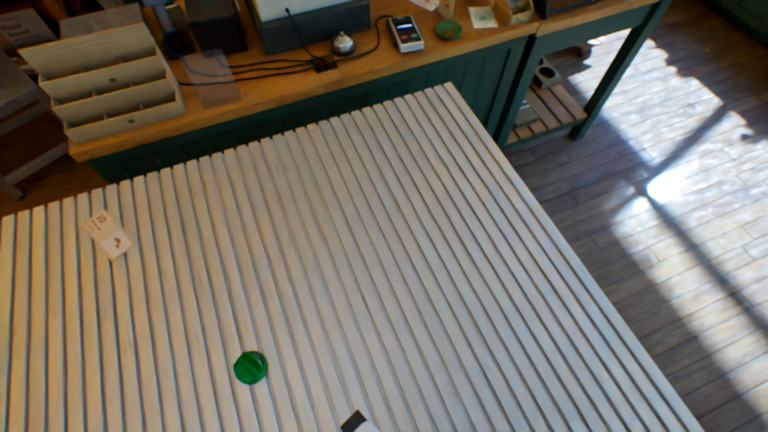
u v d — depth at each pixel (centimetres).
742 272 191.4
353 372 86.6
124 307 93.6
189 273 97.8
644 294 185.8
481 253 100.8
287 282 96.8
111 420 81.9
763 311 182.0
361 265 99.0
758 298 185.1
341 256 100.2
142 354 88.3
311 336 90.4
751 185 216.4
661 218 206.0
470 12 141.6
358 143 118.5
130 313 93.0
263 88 122.6
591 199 211.9
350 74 125.8
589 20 148.2
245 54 130.3
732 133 234.7
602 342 90.0
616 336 90.7
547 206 209.4
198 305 95.1
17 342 89.6
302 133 120.4
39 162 205.5
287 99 123.1
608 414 82.8
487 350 90.1
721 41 276.0
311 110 135.0
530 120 207.7
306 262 99.4
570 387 85.3
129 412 82.6
